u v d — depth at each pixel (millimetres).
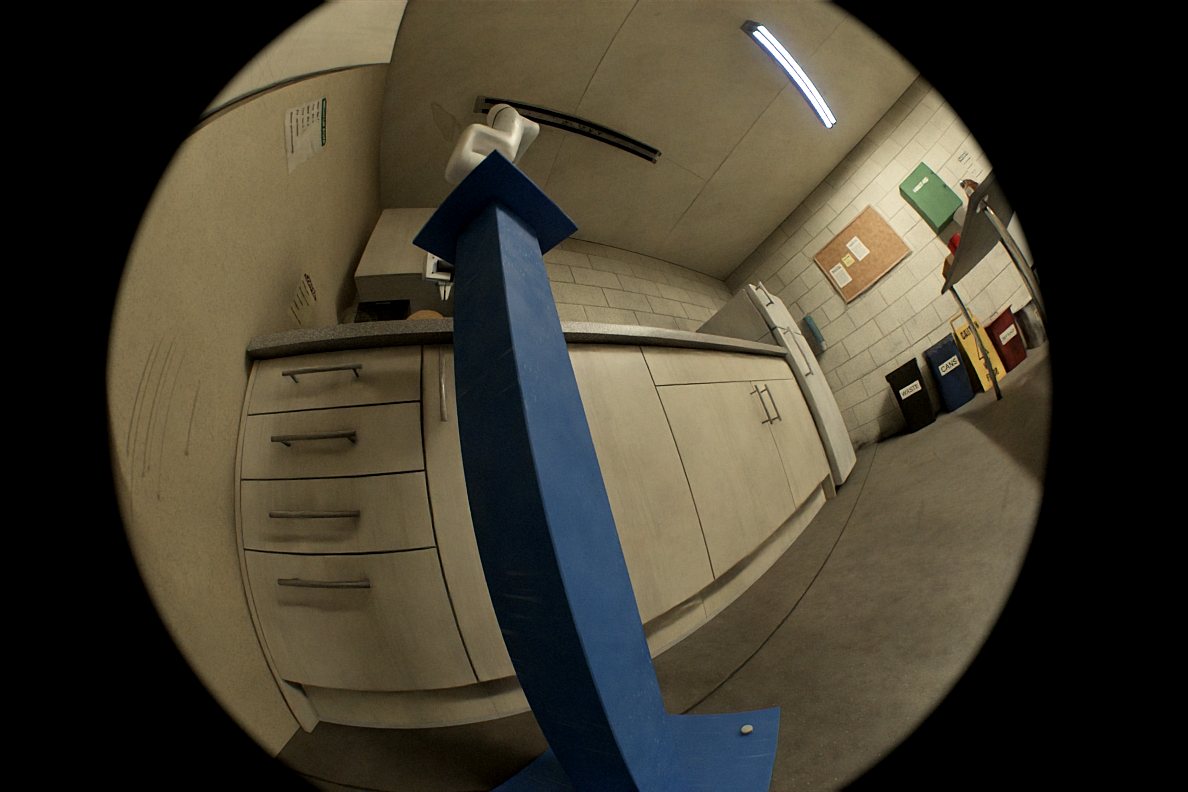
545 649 166
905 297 1085
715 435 775
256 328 351
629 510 567
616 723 121
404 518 394
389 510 389
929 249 720
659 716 157
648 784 77
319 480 347
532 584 185
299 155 285
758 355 1146
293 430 353
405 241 994
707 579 554
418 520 404
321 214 555
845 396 1765
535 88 840
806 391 1251
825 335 1896
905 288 1062
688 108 1015
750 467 783
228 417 256
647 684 175
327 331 423
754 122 1040
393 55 364
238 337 284
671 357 846
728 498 690
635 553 526
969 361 551
